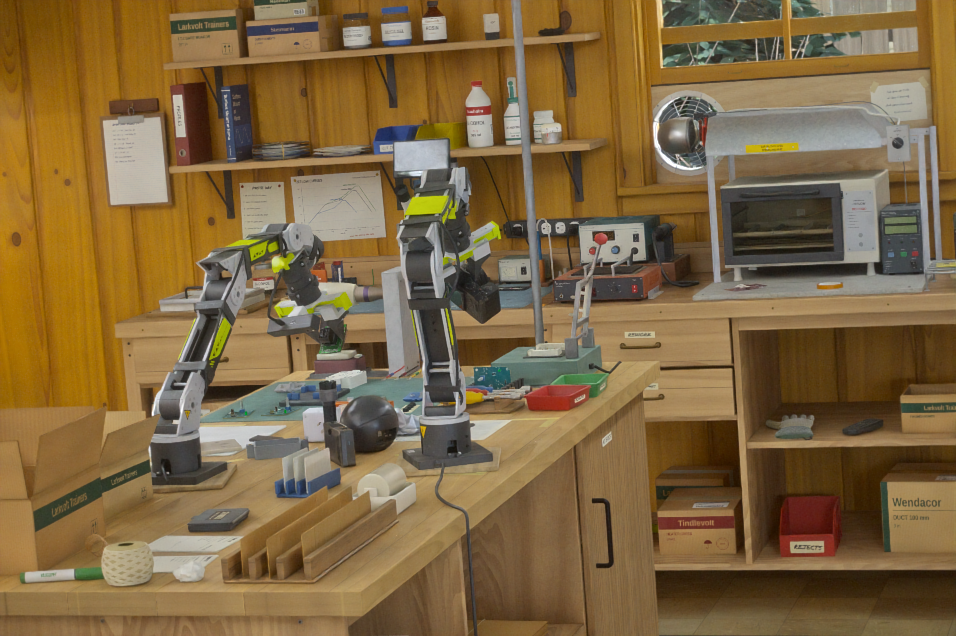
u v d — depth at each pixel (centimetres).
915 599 669.3
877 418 676.0
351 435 448.5
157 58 759.1
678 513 672.8
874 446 712.3
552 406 494.3
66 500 389.2
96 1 762.2
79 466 393.8
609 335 657.0
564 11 720.0
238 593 357.6
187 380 453.0
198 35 734.6
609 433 514.9
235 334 688.5
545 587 498.2
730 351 648.2
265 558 365.0
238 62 730.2
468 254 458.5
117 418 434.7
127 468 424.9
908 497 655.3
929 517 654.1
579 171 724.8
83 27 764.8
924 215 660.1
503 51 727.2
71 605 365.8
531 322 661.7
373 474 403.0
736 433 723.6
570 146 701.4
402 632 420.5
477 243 460.9
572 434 473.1
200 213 762.8
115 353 778.4
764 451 681.7
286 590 356.0
